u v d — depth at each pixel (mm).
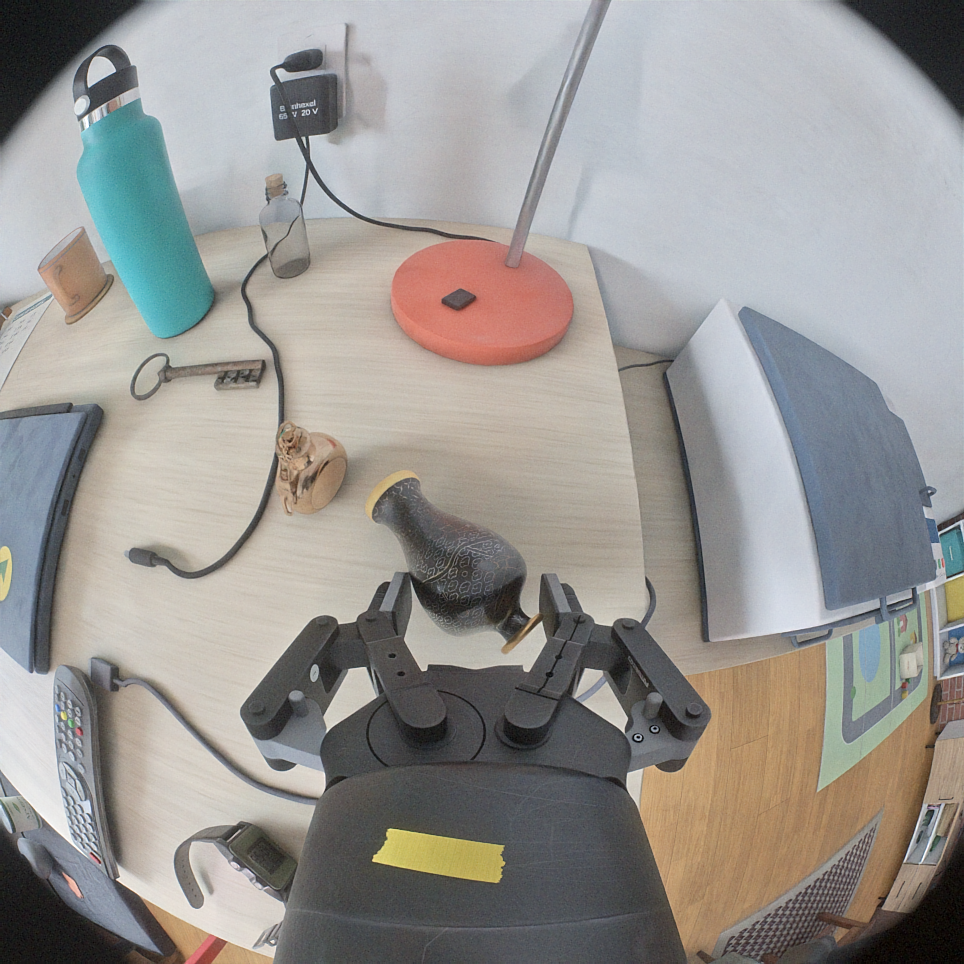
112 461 185
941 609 1144
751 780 772
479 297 262
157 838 90
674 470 439
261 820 123
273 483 204
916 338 336
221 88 147
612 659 129
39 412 161
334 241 308
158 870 74
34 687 95
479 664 184
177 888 72
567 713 91
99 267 225
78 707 97
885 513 244
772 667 945
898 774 717
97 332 227
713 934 455
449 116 240
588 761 74
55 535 141
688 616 365
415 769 51
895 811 594
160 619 157
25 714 78
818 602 213
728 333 348
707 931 470
